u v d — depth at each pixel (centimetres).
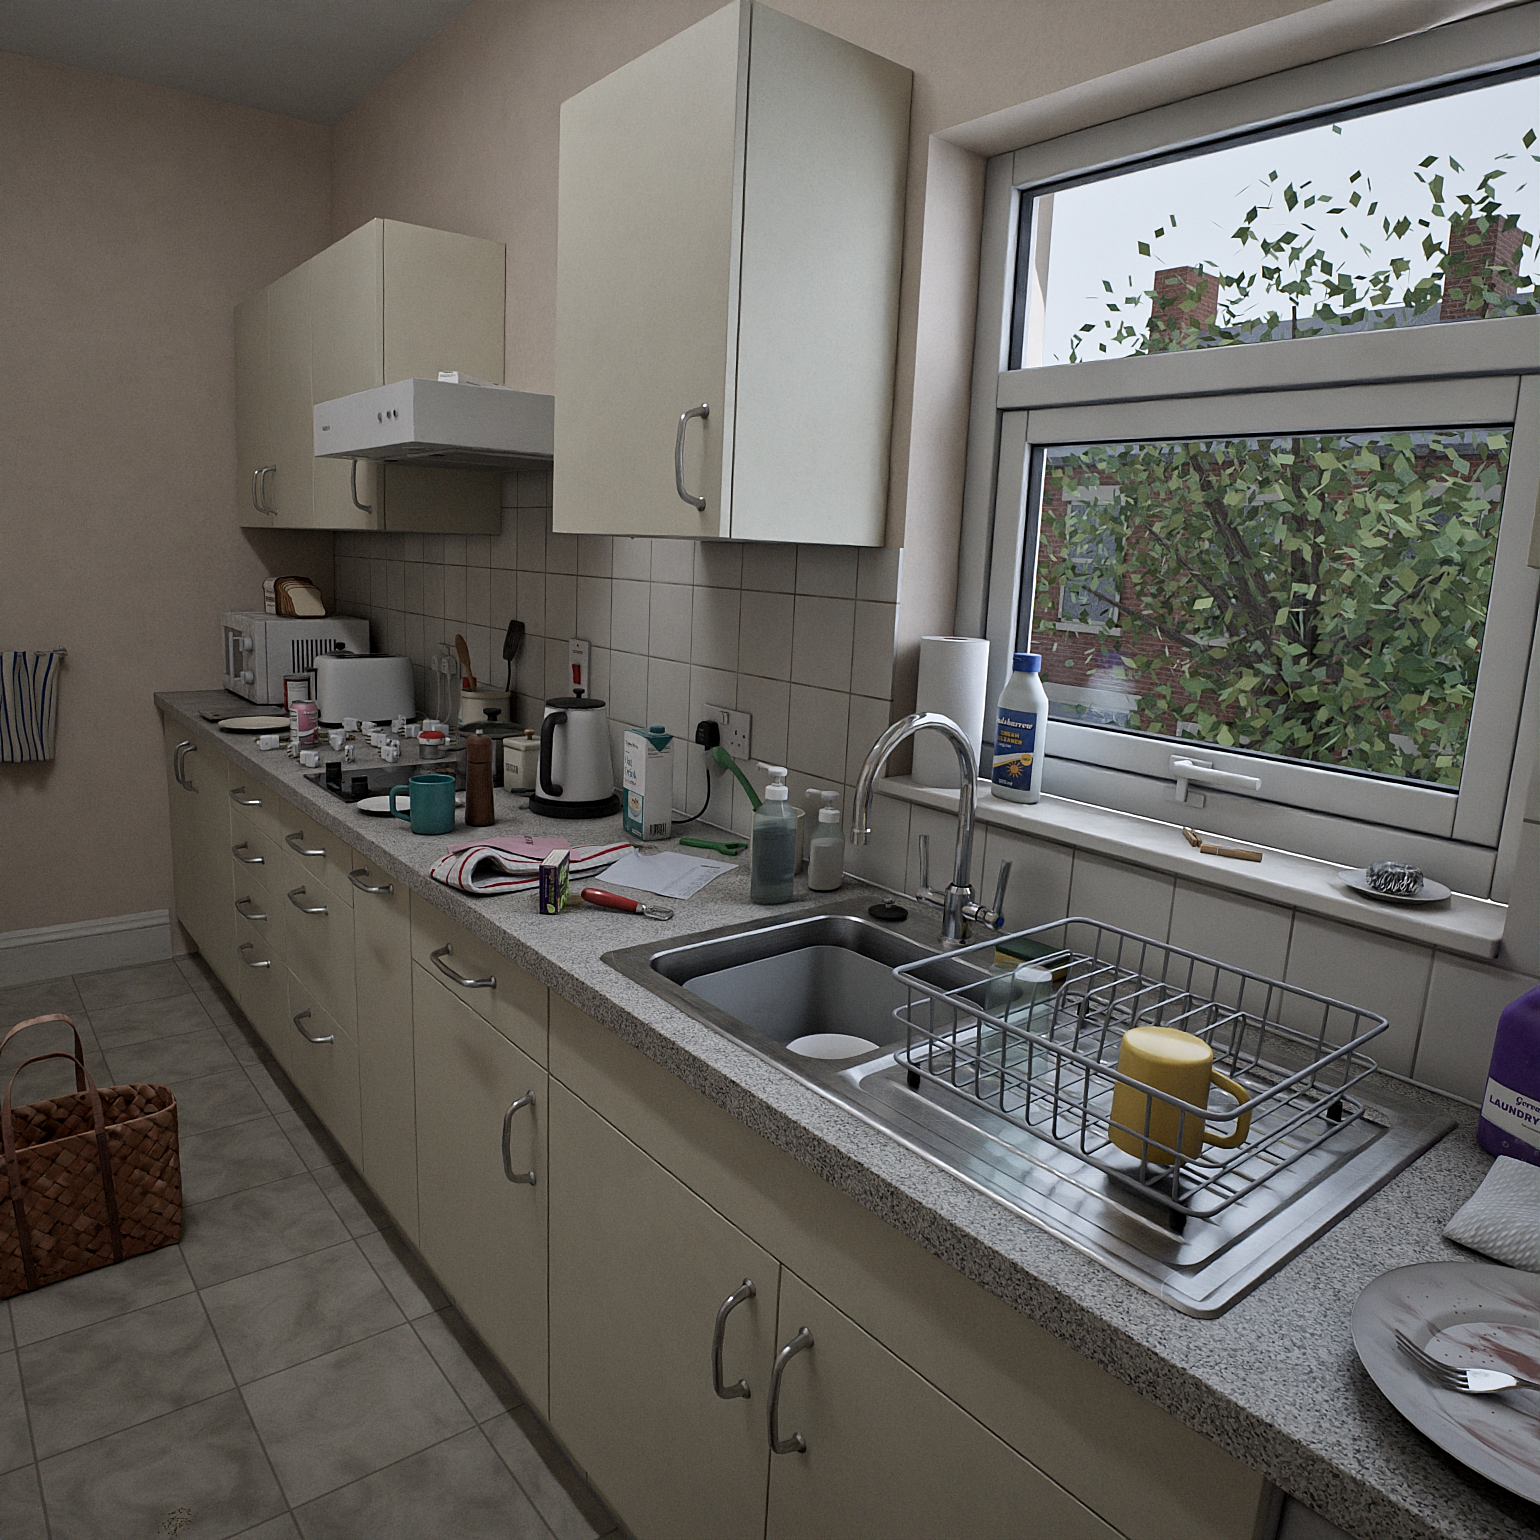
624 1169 133.8
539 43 241.9
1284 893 122.5
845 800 181.5
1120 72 132.4
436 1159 185.5
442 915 173.4
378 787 228.0
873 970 152.4
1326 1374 71.1
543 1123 150.8
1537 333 110.4
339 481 273.3
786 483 156.2
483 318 261.3
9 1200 193.8
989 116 148.6
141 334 330.0
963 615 175.5
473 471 266.6
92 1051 296.6
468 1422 176.9
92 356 322.9
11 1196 194.0
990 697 174.1
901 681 172.3
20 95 299.2
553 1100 147.7
